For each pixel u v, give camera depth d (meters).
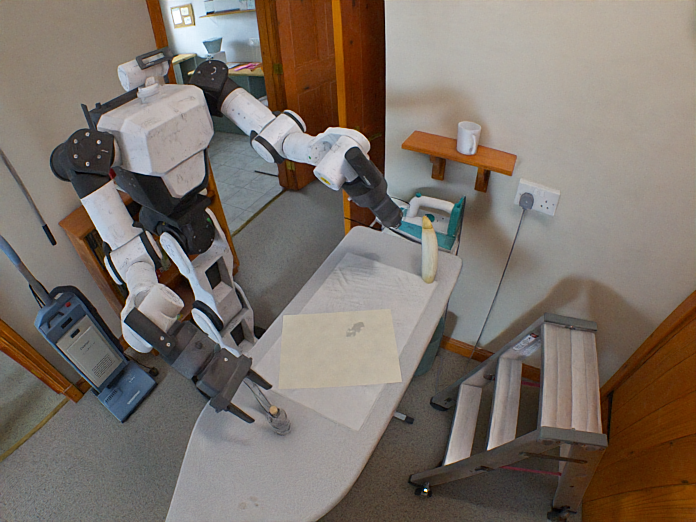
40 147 1.181
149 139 0.734
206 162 0.941
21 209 1.183
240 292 1.332
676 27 0.655
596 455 0.748
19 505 1.256
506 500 1.231
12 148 1.091
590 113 0.858
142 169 0.764
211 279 1.207
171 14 3.719
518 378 1.134
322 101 2.780
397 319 0.932
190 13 3.592
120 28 1.293
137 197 0.898
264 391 0.797
